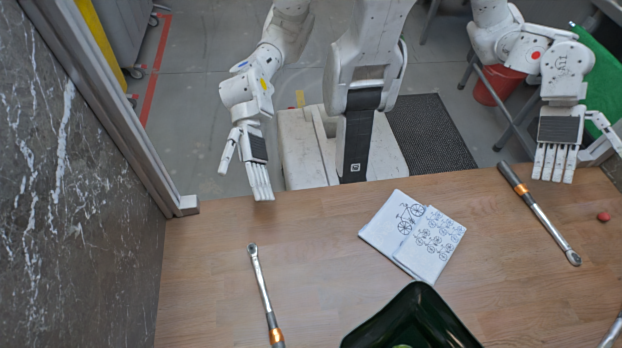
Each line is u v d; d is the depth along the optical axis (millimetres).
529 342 665
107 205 520
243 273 728
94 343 444
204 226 792
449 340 626
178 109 2051
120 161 584
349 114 1091
